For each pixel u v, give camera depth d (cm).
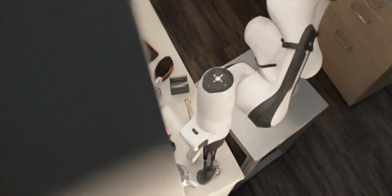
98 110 21.6
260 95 69.5
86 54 16.1
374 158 190.4
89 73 17.6
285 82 66.7
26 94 16.4
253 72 73.9
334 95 209.8
